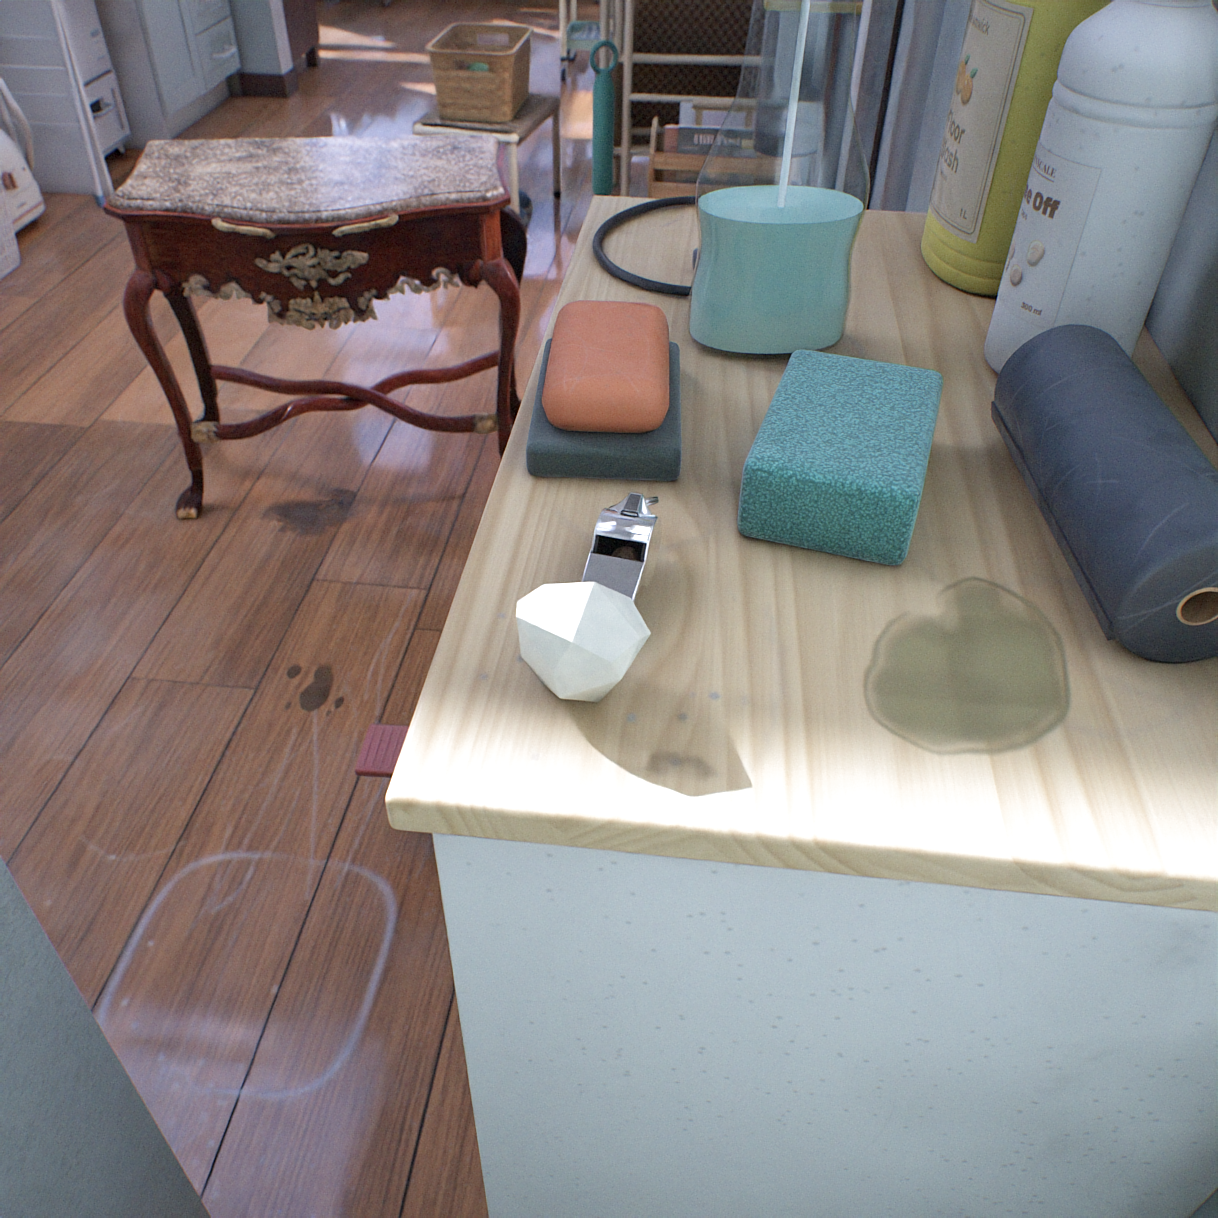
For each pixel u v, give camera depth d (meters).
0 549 1.861
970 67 0.541
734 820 0.309
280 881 1.350
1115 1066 0.371
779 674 0.356
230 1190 1.072
